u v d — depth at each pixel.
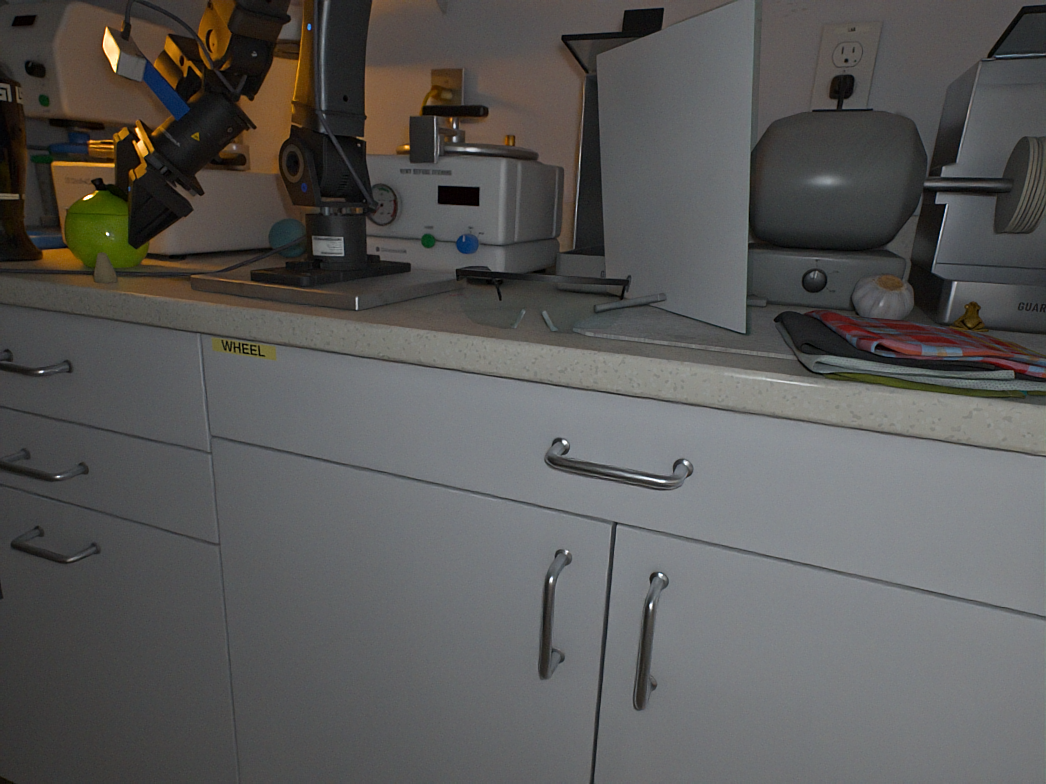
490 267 0.816
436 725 0.695
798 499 0.498
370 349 0.574
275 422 0.676
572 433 0.554
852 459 0.476
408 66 1.141
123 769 0.939
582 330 0.558
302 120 0.693
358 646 0.710
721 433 0.507
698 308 0.614
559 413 0.554
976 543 0.460
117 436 0.773
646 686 0.544
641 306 0.695
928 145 0.895
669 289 0.653
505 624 0.629
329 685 0.741
